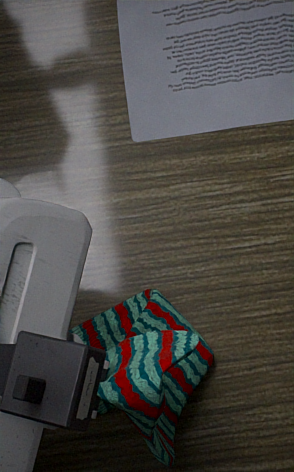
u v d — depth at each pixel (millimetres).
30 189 773
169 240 765
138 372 564
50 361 456
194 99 787
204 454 732
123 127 783
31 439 529
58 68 793
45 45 797
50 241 534
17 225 517
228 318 752
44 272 532
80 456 732
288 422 736
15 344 471
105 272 760
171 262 761
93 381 460
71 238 544
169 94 788
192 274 759
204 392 741
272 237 765
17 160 778
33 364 460
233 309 754
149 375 559
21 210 519
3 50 797
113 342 741
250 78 787
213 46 787
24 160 778
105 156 778
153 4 792
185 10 786
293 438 734
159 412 571
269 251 762
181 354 572
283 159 777
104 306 755
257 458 731
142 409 565
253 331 750
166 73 791
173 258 762
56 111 786
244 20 779
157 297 723
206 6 780
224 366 745
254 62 786
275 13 770
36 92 789
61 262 540
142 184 774
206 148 779
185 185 773
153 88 789
